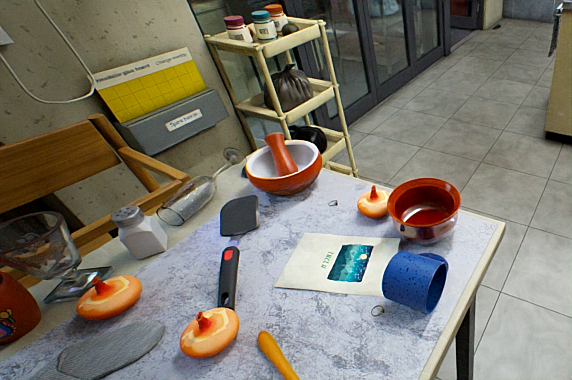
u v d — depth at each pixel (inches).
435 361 21.20
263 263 26.73
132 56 46.33
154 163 37.94
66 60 41.38
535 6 175.36
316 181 34.34
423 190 30.10
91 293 23.10
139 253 26.93
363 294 24.59
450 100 111.57
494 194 76.97
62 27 40.56
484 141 93.22
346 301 24.22
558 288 58.65
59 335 22.70
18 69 38.64
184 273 26.08
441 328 22.70
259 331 22.58
